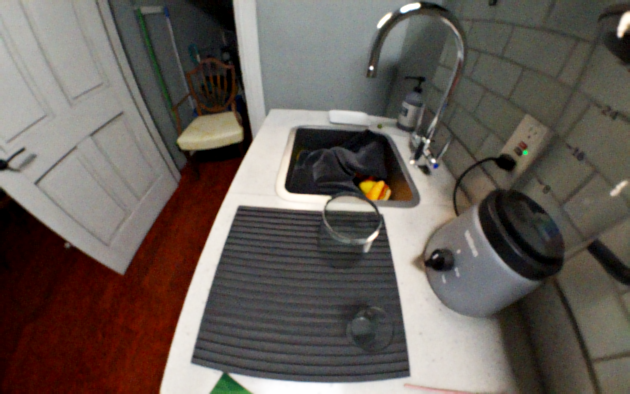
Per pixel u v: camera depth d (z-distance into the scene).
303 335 0.211
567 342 0.122
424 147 0.425
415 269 0.281
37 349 0.463
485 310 0.187
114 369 0.592
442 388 0.161
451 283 0.216
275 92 0.986
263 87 0.964
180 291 0.983
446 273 0.225
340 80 0.925
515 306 0.222
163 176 1.377
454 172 0.451
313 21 0.712
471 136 0.395
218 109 1.643
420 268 0.282
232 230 0.308
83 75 0.580
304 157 0.607
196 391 0.152
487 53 0.306
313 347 0.199
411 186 0.415
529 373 0.146
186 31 1.443
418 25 0.598
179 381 0.156
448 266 0.212
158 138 1.307
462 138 0.429
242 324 0.214
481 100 0.351
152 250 1.141
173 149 1.605
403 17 0.238
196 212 1.406
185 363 0.172
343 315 0.230
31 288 0.691
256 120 1.119
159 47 1.182
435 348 0.197
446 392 0.153
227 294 0.236
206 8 1.620
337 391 0.169
